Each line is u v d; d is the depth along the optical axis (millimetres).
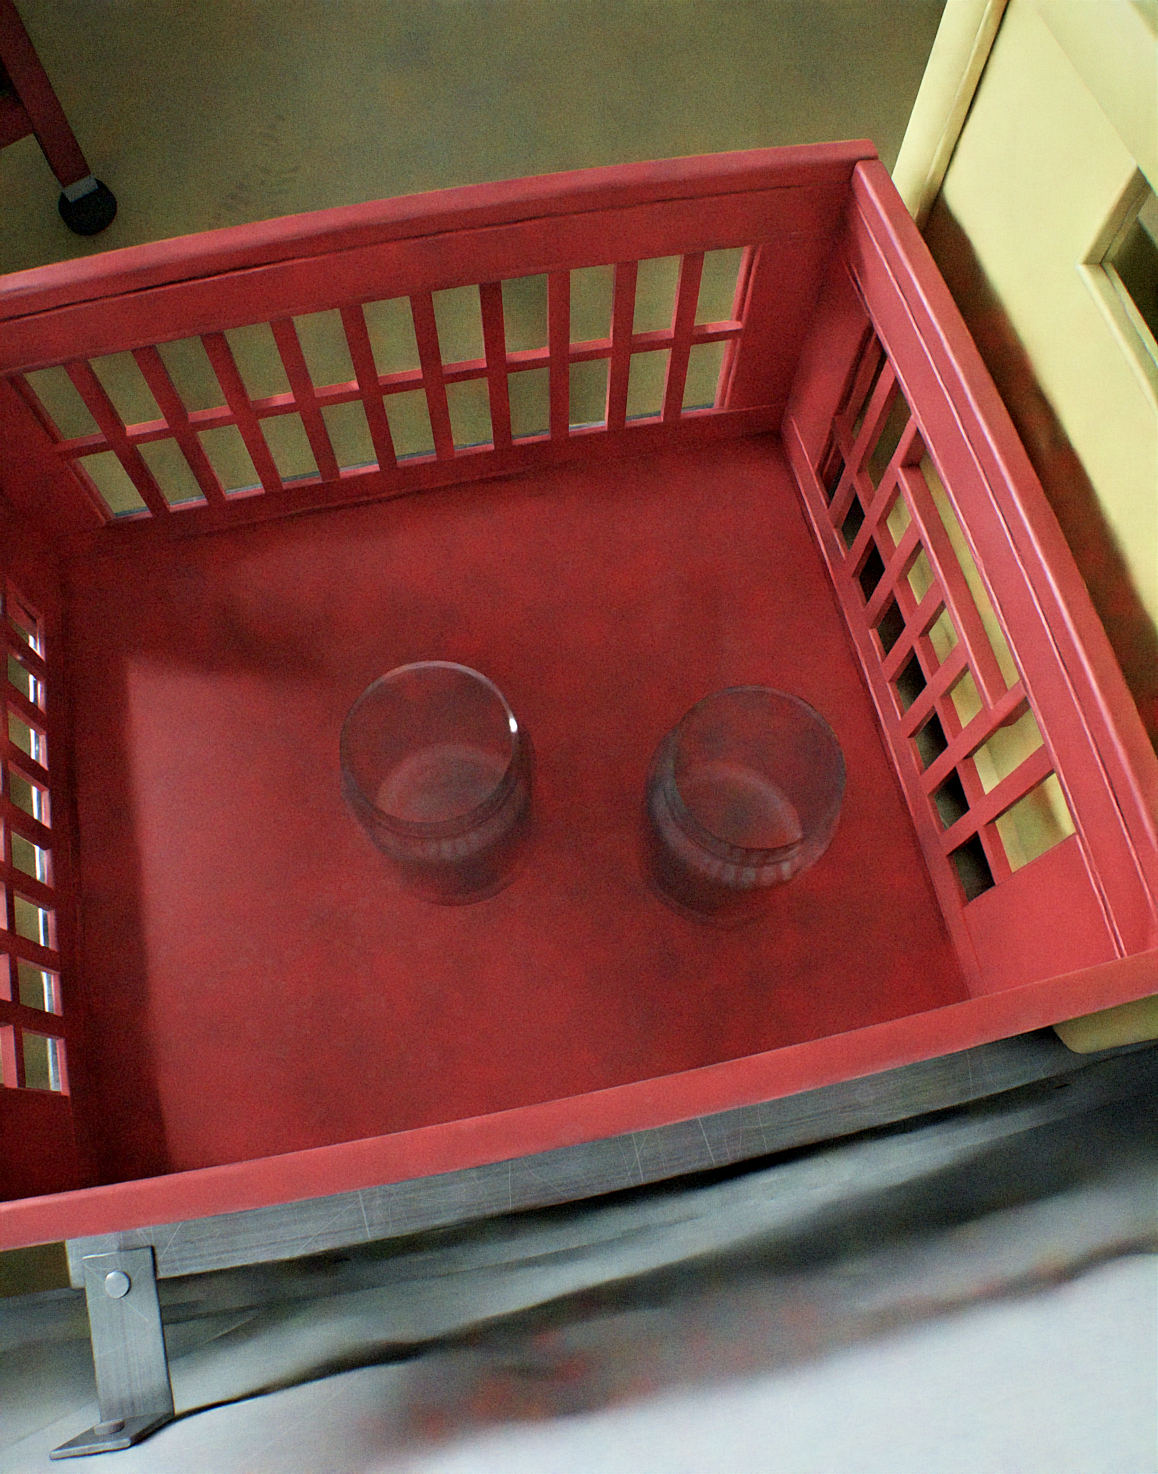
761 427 498
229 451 1175
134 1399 360
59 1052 378
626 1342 352
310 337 1234
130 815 430
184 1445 312
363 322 382
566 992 408
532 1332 413
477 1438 262
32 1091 343
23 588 422
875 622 438
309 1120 390
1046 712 312
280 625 462
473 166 1342
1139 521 301
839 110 1396
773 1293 380
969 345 324
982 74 322
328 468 458
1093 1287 262
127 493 1155
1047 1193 441
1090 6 255
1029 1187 474
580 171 349
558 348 419
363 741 443
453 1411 299
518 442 474
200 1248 383
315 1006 405
